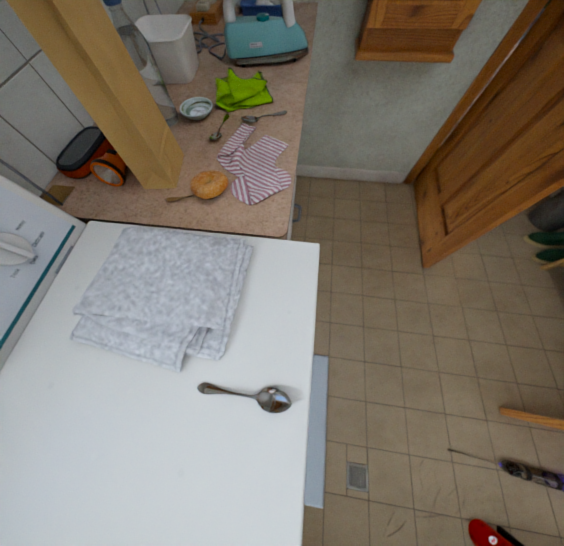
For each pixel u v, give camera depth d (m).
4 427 0.286
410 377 1.116
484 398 1.069
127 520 0.246
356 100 1.195
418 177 1.579
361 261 1.396
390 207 1.563
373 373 1.129
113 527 0.244
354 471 0.972
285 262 0.373
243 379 0.301
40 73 0.472
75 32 0.258
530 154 0.801
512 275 1.325
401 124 1.278
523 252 1.385
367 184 1.658
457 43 0.944
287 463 0.262
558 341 1.165
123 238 0.361
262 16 0.624
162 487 0.256
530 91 0.840
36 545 0.240
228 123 0.583
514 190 0.838
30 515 0.250
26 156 0.465
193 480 0.258
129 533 0.241
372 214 1.543
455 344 1.175
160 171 0.452
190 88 0.657
